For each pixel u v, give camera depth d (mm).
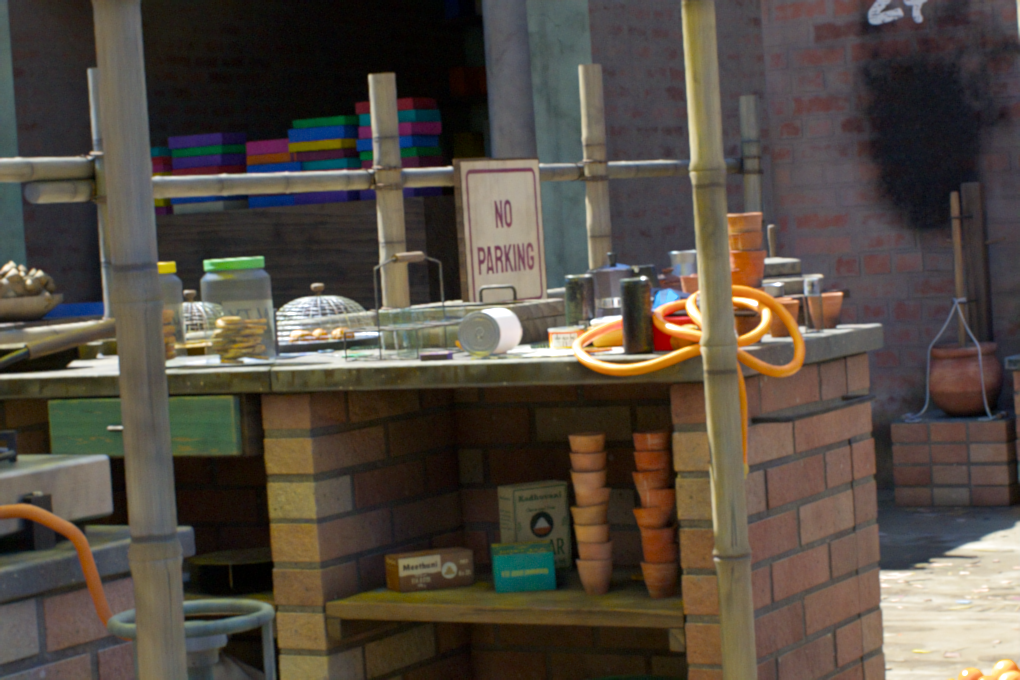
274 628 4756
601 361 4315
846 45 9422
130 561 2843
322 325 7127
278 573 4738
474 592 4696
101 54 2811
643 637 4952
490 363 4425
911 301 9369
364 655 4814
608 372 4256
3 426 5214
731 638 4151
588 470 4543
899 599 6892
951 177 9252
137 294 2814
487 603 4552
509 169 7952
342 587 4749
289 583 4727
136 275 2817
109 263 6259
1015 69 9106
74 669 3222
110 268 6259
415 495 4988
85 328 3487
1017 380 8608
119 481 5528
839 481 4649
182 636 2852
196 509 5474
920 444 8846
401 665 4919
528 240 8042
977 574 7249
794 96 9542
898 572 7388
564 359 4353
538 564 4659
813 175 9526
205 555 4993
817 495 4567
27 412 5275
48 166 6132
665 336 4348
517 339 4555
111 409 4849
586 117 8438
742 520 4146
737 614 4146
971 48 9179
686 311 4432
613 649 4991
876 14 9349
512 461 5071
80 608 3237
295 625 4727
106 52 2806
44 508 3279
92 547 3263
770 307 4354
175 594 2842
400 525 4932
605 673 5001
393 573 4764
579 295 4590
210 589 4879
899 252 9380
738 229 4423
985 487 8738
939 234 9295
